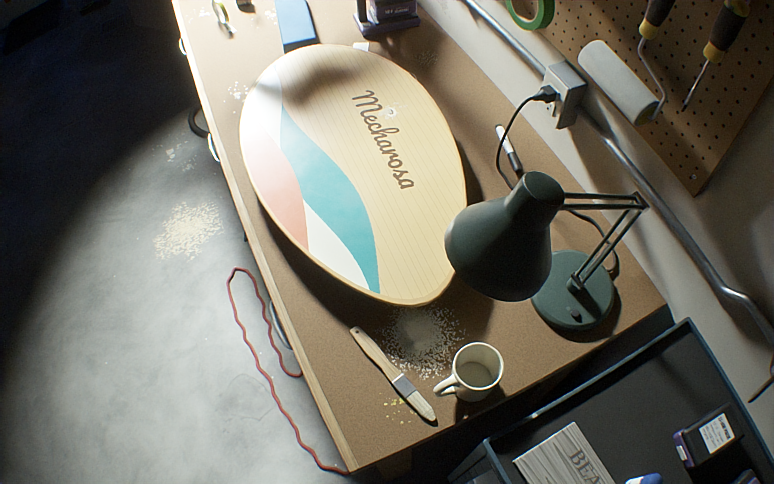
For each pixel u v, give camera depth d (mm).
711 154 665
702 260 780
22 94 2670
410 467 1480
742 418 779
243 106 1133
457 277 980
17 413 1673
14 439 1615
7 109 2610
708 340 857
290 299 962
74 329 1872
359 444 829
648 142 793
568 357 897
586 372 1419
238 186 1093
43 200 2214
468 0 1129
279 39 1348
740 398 805
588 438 785
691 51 613
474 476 1000
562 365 890
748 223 669
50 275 2000
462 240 583
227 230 2099
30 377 1757
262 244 1021
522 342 914
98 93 2590
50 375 1767
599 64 728
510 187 1075
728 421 724
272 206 991
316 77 1172
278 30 1370
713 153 661
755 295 702
